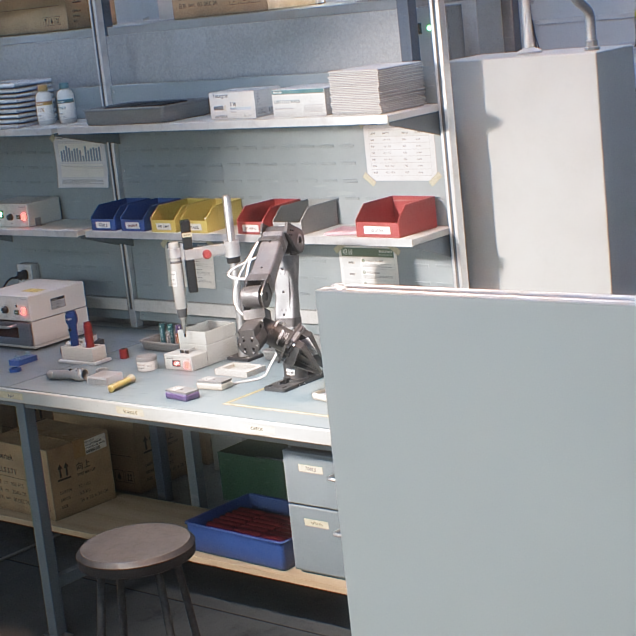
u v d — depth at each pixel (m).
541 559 1.466
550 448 1.432
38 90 5.038
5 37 5.482
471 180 4.341
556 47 8.335
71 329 4.762
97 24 4.985
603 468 1.402
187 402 4.154
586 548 1.432
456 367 1.478
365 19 4.443
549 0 8.299
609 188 4.095
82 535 5.039
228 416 3.984
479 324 1.451
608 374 1.377
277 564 4.510
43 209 5.255
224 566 4.632
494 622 1.518
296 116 4.316
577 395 1.402
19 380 4.617
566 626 1.466
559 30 8.300
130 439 5.563
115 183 5.092
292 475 3.952
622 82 4.117
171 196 4.965
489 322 1.443
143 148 5.001
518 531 1.476
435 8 4.141
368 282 4.520
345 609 4.703
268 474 5.260
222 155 4.785
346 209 4.516
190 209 4.745
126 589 5.060
